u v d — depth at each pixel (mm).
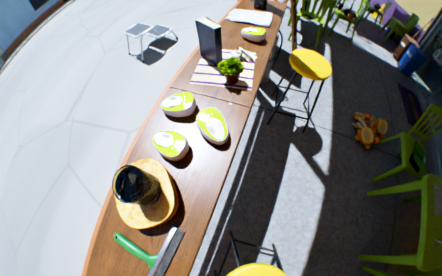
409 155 1017
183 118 554
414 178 1347
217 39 535
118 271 348
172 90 605
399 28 2075
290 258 1137
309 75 987
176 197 416
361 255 1048
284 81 1865
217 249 1182
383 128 1513
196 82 618
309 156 1495
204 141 520
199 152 505
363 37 2536
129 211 375
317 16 1722
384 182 1359
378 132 1531
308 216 1276
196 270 1104
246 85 610
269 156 1498
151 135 529
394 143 1544
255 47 711
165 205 387
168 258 373
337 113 1696
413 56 1747
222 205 1329
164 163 491
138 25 1844
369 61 2172
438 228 514
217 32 509
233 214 1299
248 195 1362
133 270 355
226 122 547
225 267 1120
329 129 1612
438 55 3109
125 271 351
